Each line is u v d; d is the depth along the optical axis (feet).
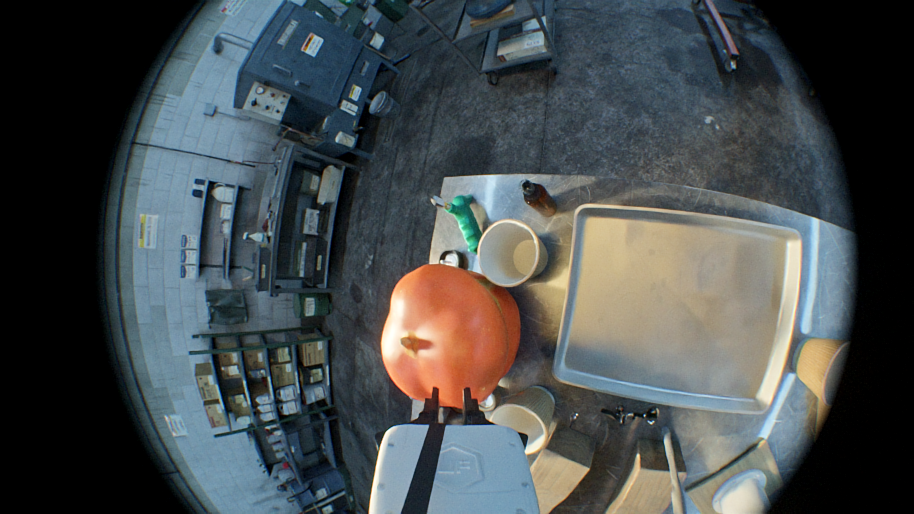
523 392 1.260
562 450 1.017
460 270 1.156
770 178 1.863
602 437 1.104
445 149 5.665
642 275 1.086
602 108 3.601
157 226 3.159
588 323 1.235
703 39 2.119
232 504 3.907
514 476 0.340
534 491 0.307
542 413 1.044
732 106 2.123
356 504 8.997
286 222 7.650
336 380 8.674
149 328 2.906
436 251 1.873
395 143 6.900
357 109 6.506
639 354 1.059
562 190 1.354
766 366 0.598
